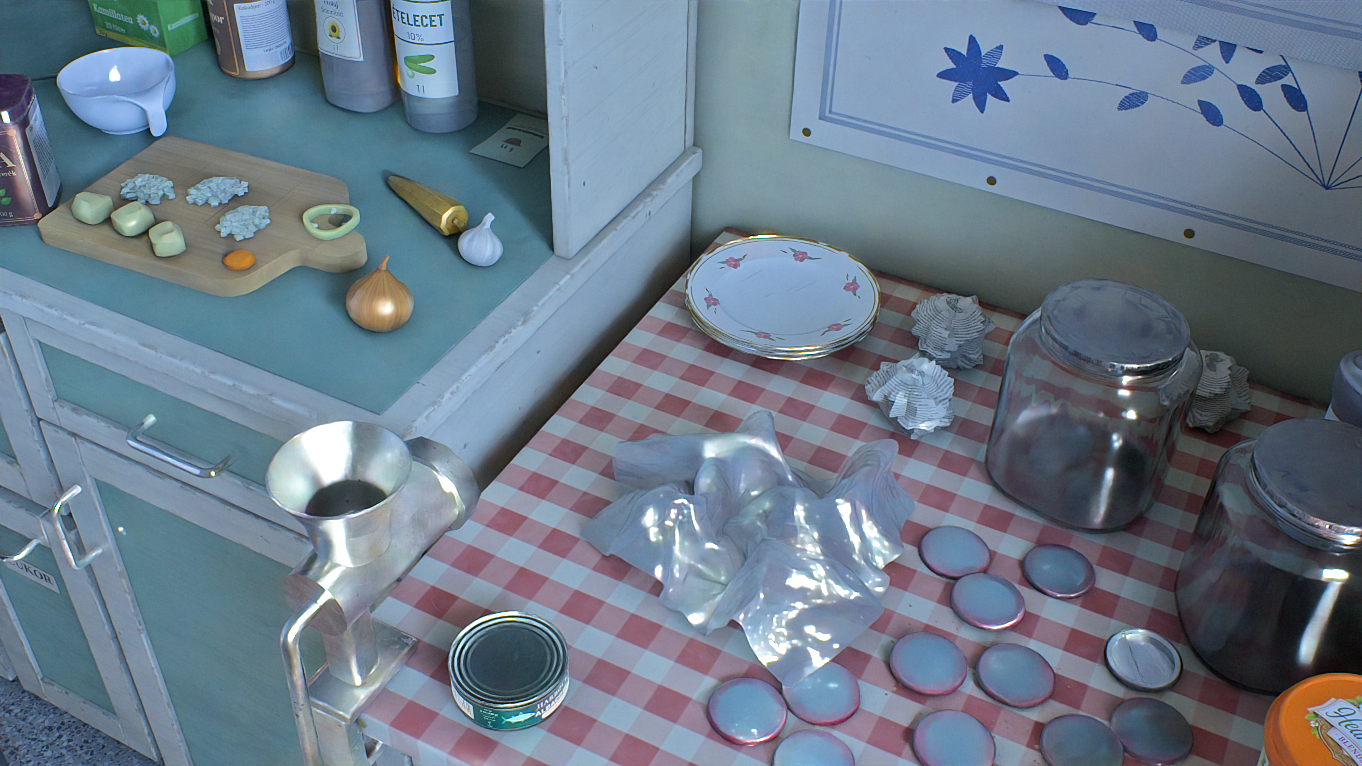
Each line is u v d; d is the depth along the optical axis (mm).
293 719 1461
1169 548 1097
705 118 1407
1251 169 1160
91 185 1305
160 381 1187
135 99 1357
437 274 1227
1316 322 1213
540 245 1267
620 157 1276
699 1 1332
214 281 1187
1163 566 1081
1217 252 1217
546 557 1079
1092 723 952
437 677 985
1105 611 1043
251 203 1283
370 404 1085
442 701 968
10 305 1210
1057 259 1304
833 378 1261
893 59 1263
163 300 1190
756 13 1309
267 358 1129
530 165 1380
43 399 1310
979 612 1030
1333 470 927
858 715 965
